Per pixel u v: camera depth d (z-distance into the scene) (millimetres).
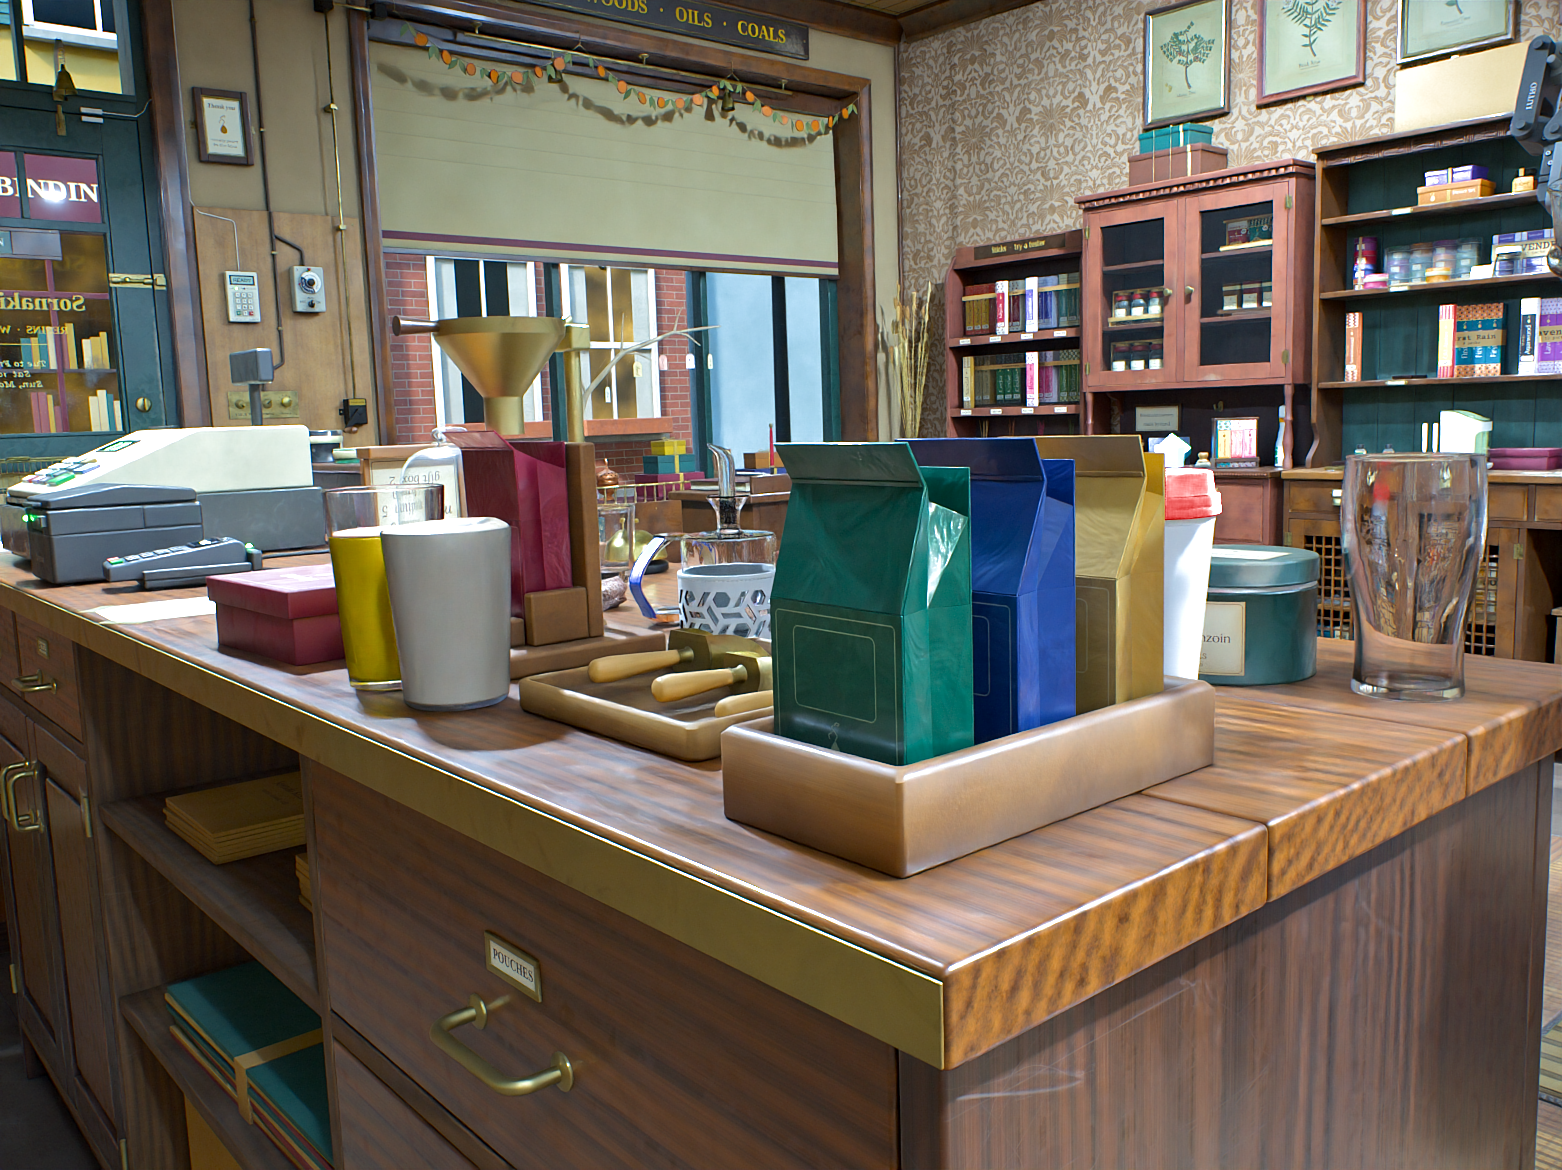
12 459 3793
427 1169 870
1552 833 3212
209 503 1957
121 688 1571
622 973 644
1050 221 5520
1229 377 4663
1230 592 854
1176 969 575
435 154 4794
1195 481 718
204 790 1485
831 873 536
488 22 4729
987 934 468
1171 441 4963
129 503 1695
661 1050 623
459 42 4791
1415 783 680
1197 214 4688
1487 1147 847
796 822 572
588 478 1013
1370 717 768
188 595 1525
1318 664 921
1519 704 785
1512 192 4043
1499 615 3940
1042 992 477
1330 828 620
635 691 873
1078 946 490
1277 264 4477
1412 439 4447
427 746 770
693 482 3376
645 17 5143
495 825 684
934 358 6111
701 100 5328
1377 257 4469
